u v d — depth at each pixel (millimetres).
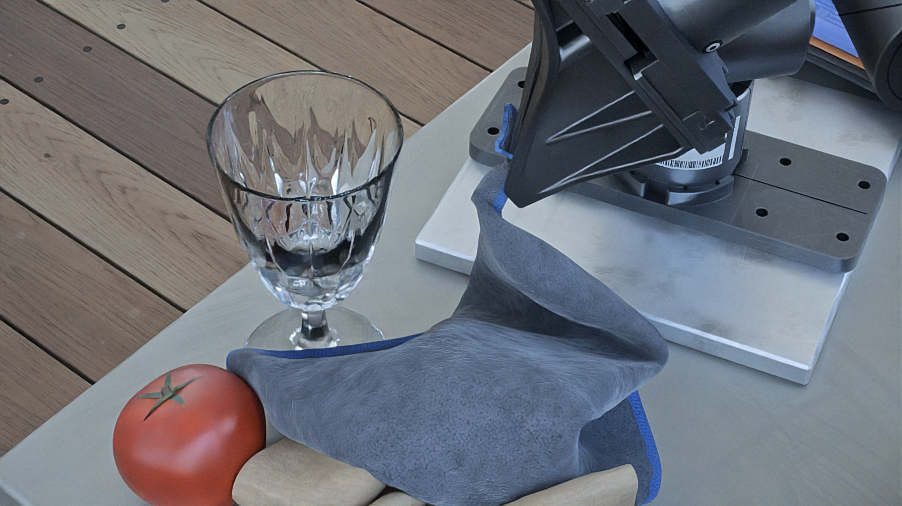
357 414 724
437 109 2351
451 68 2410
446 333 747
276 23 2469
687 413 831
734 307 859
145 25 2459
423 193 929
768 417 830
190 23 2464
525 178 728
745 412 832
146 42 2434
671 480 804
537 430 713
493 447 715
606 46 662
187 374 773
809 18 806
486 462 717
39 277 2128
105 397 830
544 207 904
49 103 2345
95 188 2235
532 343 768
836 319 873
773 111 958
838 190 902
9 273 2132
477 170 922
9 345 2053
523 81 957
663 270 875
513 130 744
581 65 689
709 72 667
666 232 893
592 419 718
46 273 2133
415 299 877
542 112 697
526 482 721
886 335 867
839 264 872
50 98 2351
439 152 951
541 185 731
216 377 768
